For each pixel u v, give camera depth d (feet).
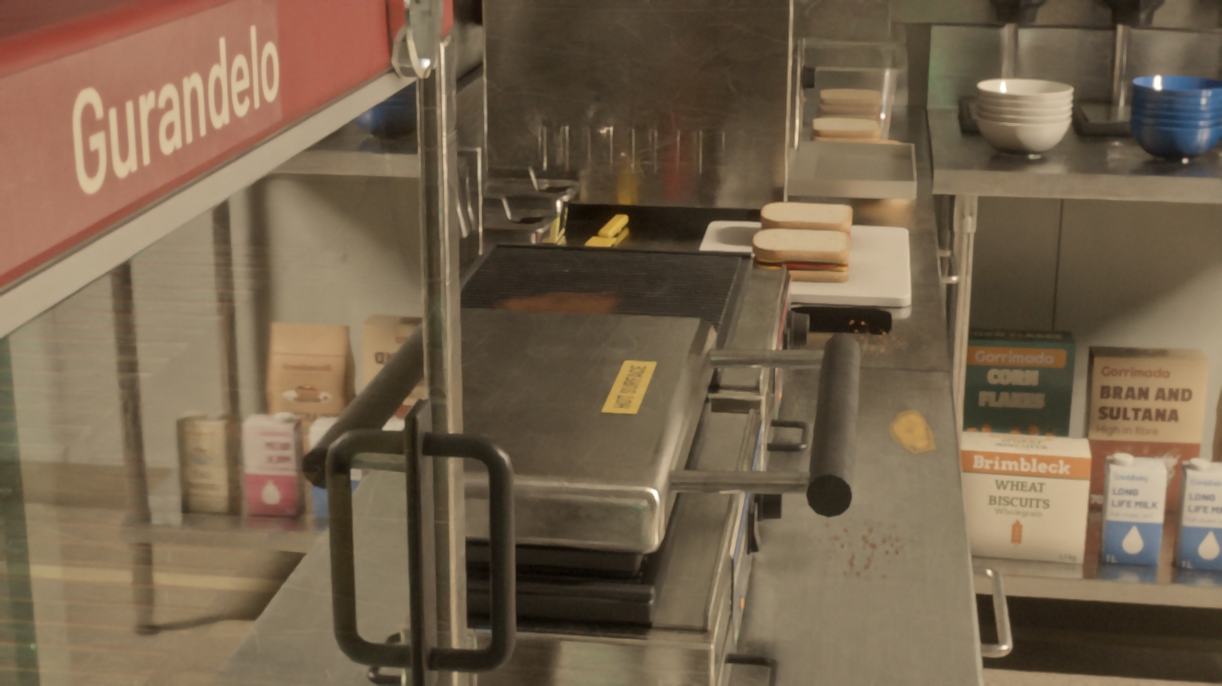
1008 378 10.973
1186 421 10.886
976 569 5.502
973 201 9.649
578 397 3.977
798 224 7.652
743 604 4.250
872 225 8.310
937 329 6.730
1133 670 10.657
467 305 5.455
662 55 8.094
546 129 8.258
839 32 8.024
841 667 4.155
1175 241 11.424
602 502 3.490
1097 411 10.925
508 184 8.098
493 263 5.938
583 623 3.548
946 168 9.545
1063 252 11.540
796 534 4.890
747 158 8.165
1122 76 10.929
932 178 9.741
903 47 11.334
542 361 4.223
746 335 5.367
